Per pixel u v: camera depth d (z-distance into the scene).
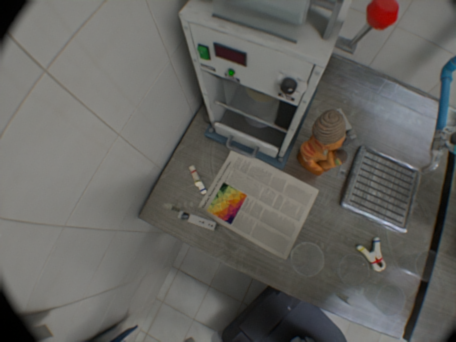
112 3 0.317
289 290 0.589
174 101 0.620
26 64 0.241
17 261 0.326
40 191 0.335
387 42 0.599
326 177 0.675
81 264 0.508
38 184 0.327
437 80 0.619
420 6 0.468
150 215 0.651
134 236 0.725
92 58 0.331
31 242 0.347
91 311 0.629
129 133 0.498
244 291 1.307
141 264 0.877
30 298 0.375
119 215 0.593
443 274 0.585
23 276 0.346
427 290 0.576
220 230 0.637
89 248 0.518
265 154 0.677
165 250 1.103
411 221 0.632
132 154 0.541
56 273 0.433
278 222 0.639
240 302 1.290
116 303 0.787
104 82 0.375
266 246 0.622
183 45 0.545
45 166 0.328
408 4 0.480
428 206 0.643
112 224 0.577
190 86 0.668
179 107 0.660
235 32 0.322
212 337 1.130
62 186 0.376
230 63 0.390
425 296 0.572
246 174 0.680
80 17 0.281
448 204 0.643
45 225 0.367
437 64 0.575
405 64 0.631
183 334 1.241
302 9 0.263
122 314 0.884
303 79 0.347
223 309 1.280
